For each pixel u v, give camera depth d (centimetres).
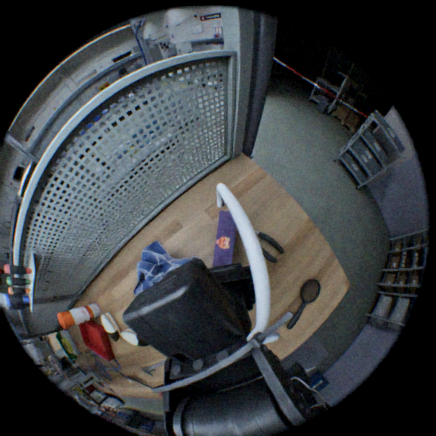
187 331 5.0
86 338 30.2
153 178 28.5
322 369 59.4
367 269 90.6
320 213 120.5
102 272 39.4
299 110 165.4
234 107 22.3
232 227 25.2
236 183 41.1
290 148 143.1
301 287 31.7
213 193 41.1
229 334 5.3
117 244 37.7
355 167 102.4
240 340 5.4
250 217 38.3
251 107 24.8
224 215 25.8
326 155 136.2
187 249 38.2
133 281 37.6
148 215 38.8
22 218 5.8
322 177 129.4
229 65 11.4
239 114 24.5
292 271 33.3
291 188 130.7
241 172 41.8
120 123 13.0
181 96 15.1
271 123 157.0
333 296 28.6
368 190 114.0
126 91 9.1
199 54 7.6
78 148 10.6
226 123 27.5
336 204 119.6
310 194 126.7
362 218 108.5
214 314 5.3
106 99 7.8
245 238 5.3
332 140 142.3
